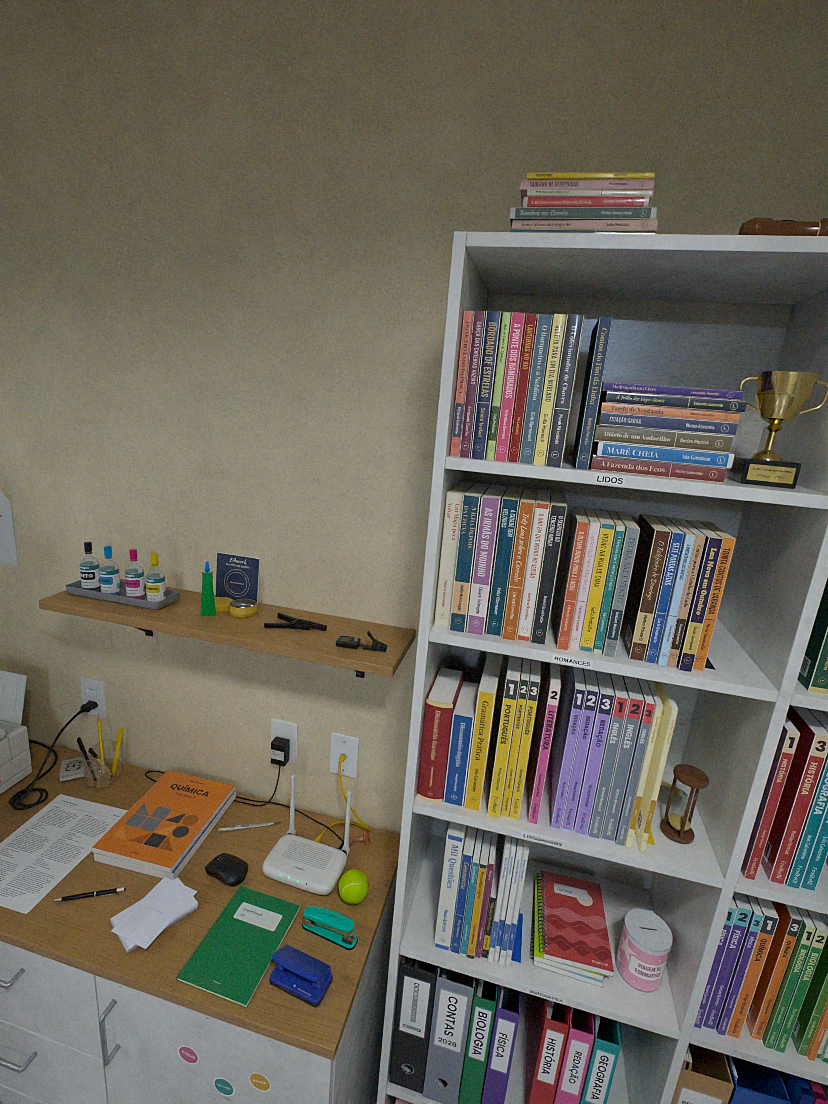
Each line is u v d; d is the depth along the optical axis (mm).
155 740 1533
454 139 996
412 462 1161
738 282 807
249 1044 971
